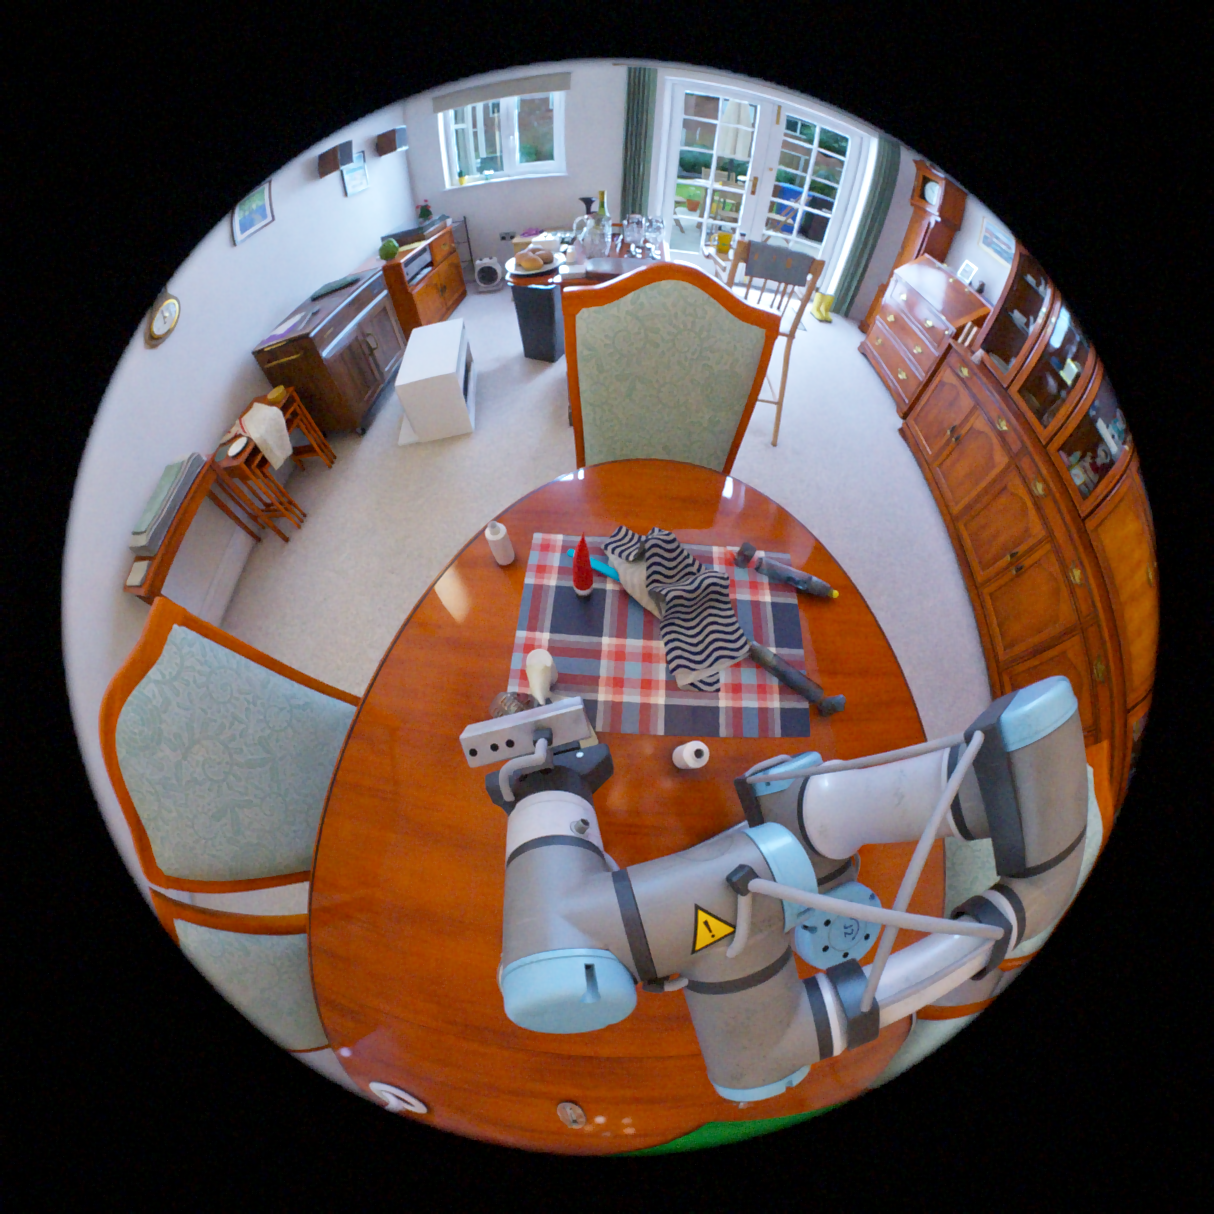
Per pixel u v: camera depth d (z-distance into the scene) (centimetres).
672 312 62.2
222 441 117.6
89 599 52.9
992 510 130.2
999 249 83.7
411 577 146.4
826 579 64.0
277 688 51.6
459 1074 28.5
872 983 10.3
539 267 120.0
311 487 167.6
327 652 132.1
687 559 61.1
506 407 189.6
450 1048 31.2
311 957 34.9
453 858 44.8
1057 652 91.1
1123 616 58.0
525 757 21.6
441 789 48.7
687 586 56.6
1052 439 92.2
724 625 58.4
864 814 23.4
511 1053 31.9
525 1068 30.7
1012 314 95.0
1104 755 25.7
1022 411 106.3
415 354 156.3
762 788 32.6
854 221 188.7
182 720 33.3
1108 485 60.9
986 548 135.6
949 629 142.3
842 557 155.5
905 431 192.1
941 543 162.5
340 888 41.1
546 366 206.6
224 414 117.0
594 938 14.0
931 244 143.0
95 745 45.8
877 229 178.7
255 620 136.2
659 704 54.6
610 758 30.4
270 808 44.6
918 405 175.7
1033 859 10.4
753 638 59.0
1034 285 60.8
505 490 165.1
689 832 47.3
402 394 150.3
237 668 44.6
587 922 14.6
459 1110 22.8
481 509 160.6
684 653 56.9
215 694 39.7
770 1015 11.8
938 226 124.2
